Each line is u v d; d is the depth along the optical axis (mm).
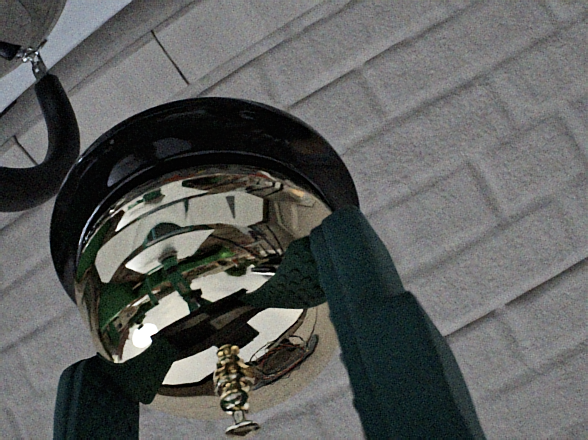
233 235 97
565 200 486
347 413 529
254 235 98
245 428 95
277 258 98
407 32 544
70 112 299
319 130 558
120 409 118
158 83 598
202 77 604
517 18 511
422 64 536
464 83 525
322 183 124
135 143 110
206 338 97
